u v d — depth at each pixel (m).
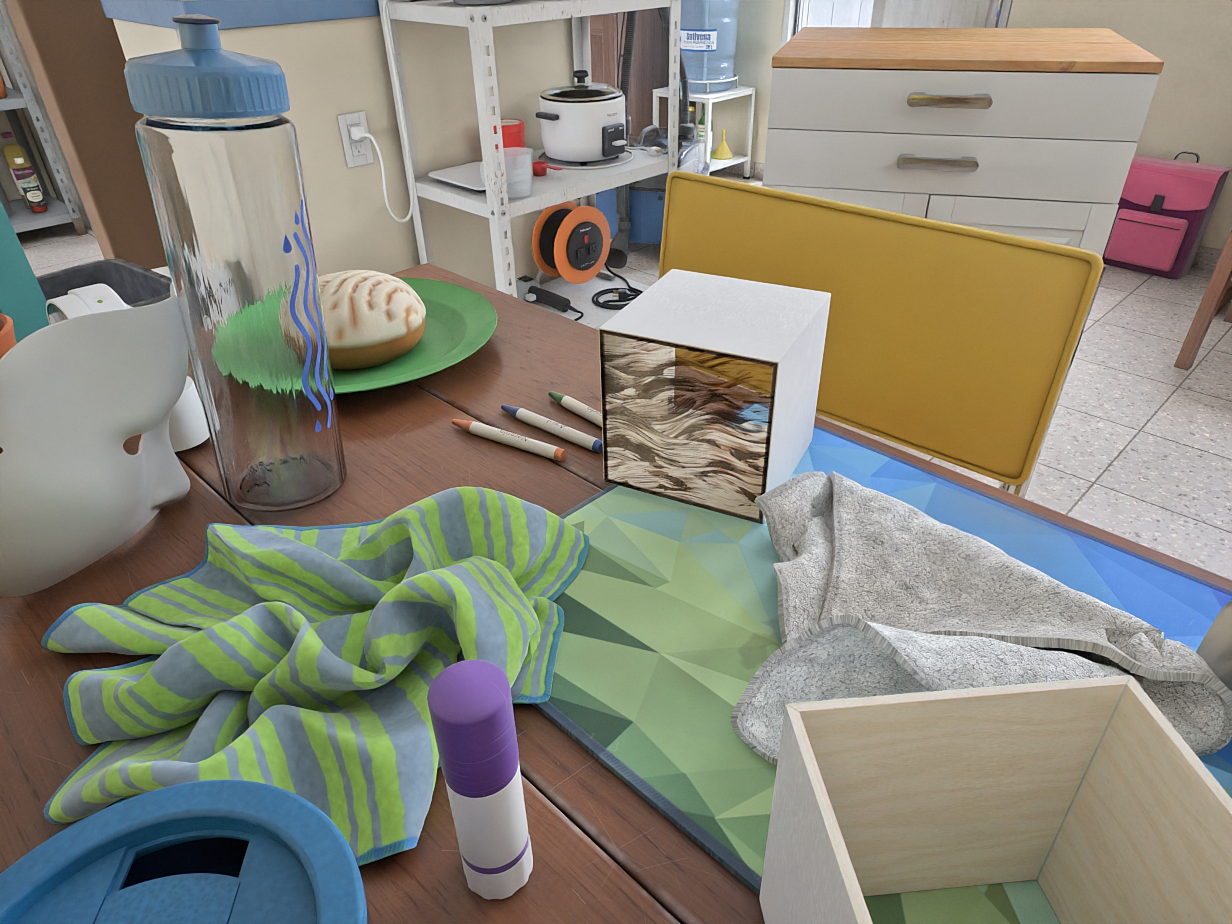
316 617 0.405
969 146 1.793
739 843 0.305
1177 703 0.334
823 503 0.461
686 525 0.465
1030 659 0.319
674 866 0.302
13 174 3.317
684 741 0.343
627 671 0.375
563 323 0.714
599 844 0.313
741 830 0.309
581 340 0.684
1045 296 0.608
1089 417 2.029
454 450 0.544
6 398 0.370
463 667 0.255
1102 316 2.532
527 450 0.538
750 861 0.299
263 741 0.310
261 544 0.427
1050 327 0.613
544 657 0.381
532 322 0.717
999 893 0.288
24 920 0.177
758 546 0.449
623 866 0.305
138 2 1.746
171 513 0.490
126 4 1.794
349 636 0.392
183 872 0.209
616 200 2.852
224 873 0.212
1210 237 2.807
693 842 0.309
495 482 0.512
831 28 2.252
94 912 0.178
